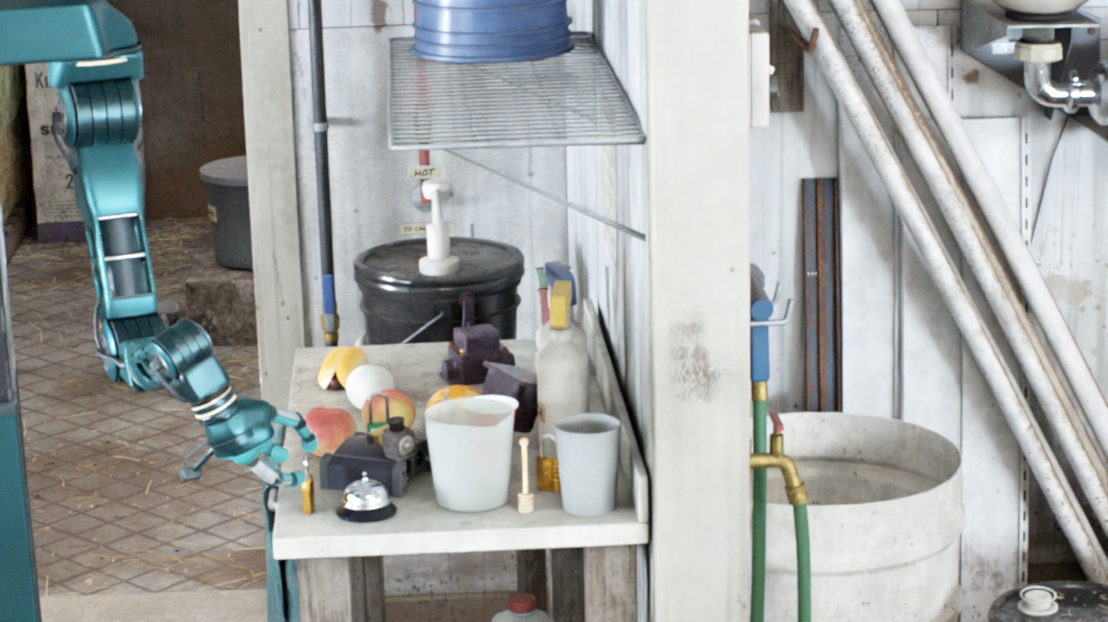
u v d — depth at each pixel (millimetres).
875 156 4516
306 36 4651
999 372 4664
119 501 5877
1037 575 5051
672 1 3013
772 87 3123
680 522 3217
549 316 3719
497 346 3879
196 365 3007
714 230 3103
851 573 4143
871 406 4867
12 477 3289
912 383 4829
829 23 4705
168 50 8636
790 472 3478
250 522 5718
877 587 4167
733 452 3193
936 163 4554
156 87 8673
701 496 3208
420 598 4983
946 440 4438
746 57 3040
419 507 3328
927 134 4588
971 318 4625
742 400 3173
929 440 4493
